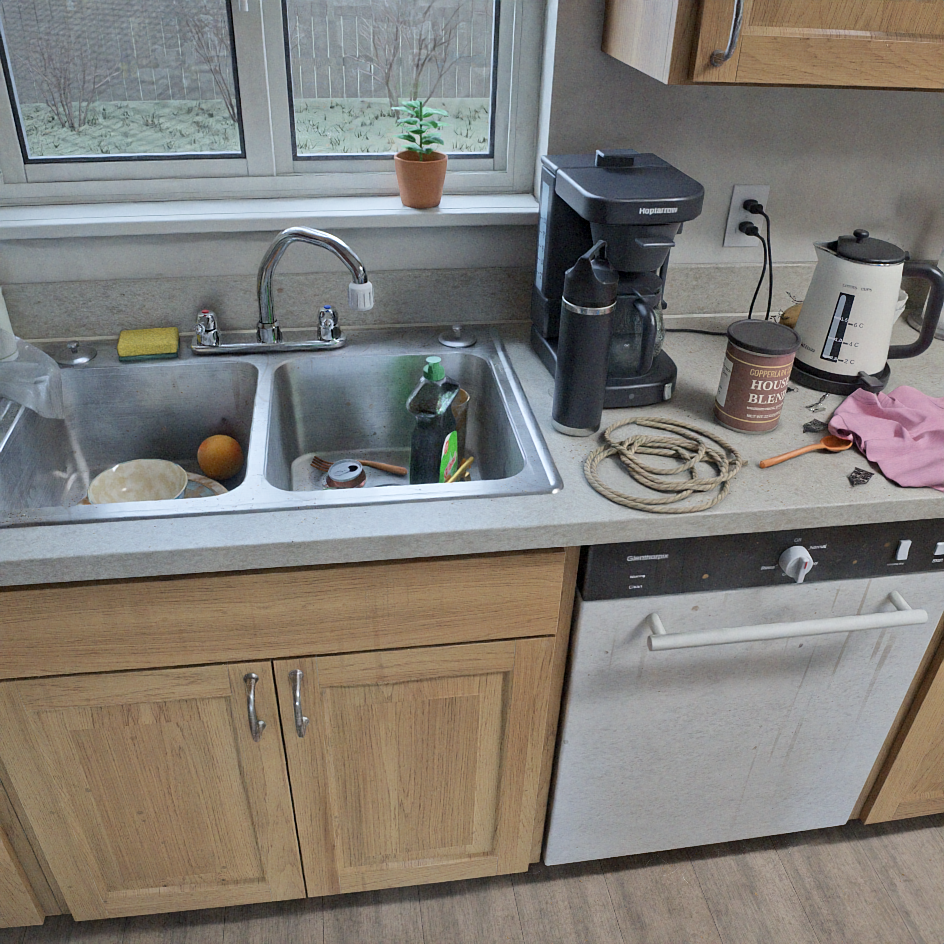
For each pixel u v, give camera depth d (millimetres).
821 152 1515
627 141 1456
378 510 1089
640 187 1194
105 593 1059
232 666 1157
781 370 1218
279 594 1100
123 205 1448
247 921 1560
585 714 1330
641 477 1154
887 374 1406
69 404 1409
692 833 1564
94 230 1377
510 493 1123
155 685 1157
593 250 1127
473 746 1325
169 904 1442
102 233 1381
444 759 1332
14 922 1411
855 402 1342
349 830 1406
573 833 1506
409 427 1531
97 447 1460
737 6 1008
